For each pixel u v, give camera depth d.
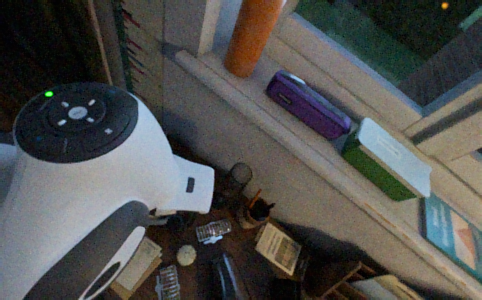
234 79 0.430
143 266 0.473
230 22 0.442
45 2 0.443
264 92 0.443
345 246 0.565
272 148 0.477
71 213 0.117
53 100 0.119
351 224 0.492
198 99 0.512
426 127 0.439
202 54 0.435
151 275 0.473
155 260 0.488
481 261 0.401
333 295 0.526
